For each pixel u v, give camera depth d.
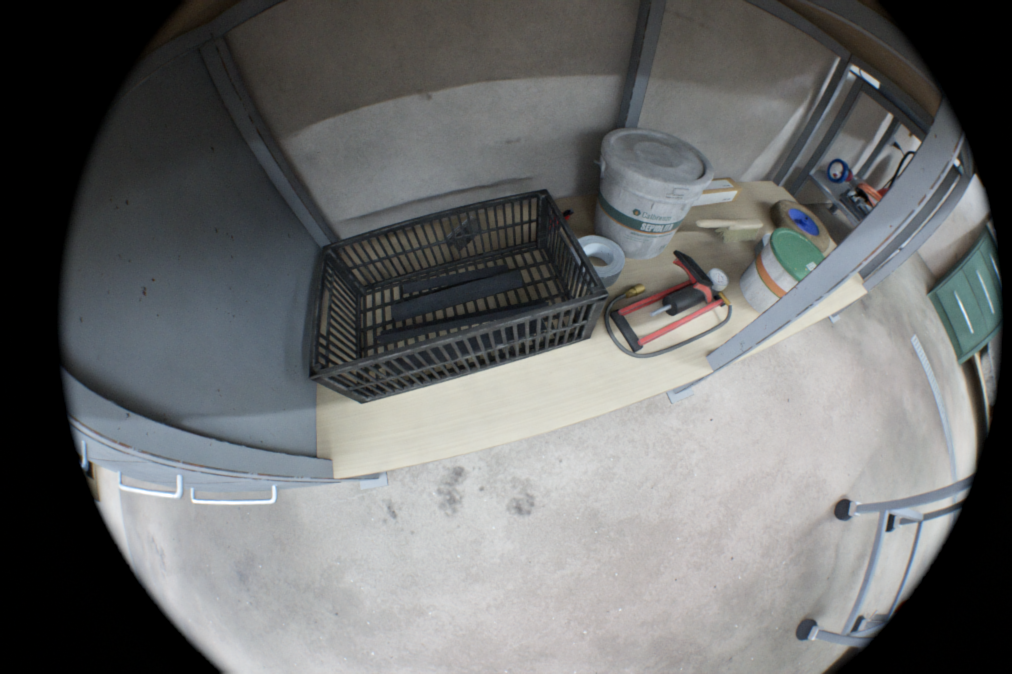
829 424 0.647
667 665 0.367
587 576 0.509
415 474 0.625
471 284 0.621
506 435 0.496
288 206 0.533
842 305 0.644
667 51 0.510
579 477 0.628
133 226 0.151
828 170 0.870
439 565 0.518
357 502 0.579
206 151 0.273
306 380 0.503
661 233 0.618
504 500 0.601
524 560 0.531
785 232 0.557
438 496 0.601
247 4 0.173
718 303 0.613
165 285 0.210
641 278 0.676
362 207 0.685
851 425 0.634
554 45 0.473
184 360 0.229
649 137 0.592
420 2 0.337
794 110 0.686
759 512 0.549
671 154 0.553
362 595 0.460
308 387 0.504
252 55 0.282
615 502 0.595
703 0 0.387
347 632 0.399
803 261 0.510
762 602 0.417
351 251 0.727
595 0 0.394
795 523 0.516
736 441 0.652
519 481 0.624
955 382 0.617
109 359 0.111
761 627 0.376
